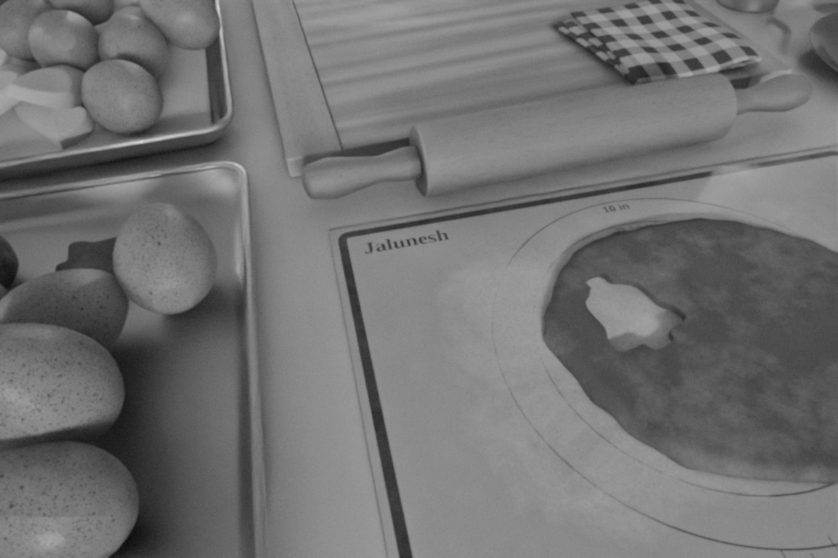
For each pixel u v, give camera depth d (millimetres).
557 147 439
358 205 455
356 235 430
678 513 290
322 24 628
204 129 487
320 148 476
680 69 533
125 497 266
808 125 514
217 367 355
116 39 531
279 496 302
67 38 518
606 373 339
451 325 372
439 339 365
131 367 356
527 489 300
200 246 361
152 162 498
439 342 363
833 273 387
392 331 370
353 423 329
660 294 378
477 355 356
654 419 318
